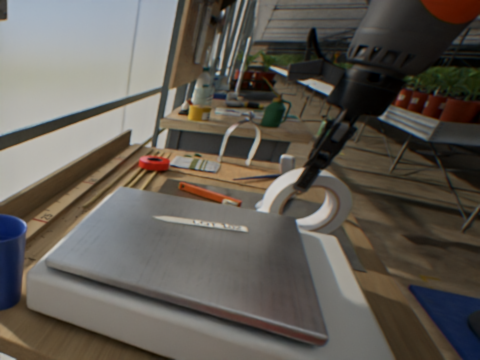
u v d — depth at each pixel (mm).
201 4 1362
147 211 482
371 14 443
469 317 681
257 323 293
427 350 380
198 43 1552
